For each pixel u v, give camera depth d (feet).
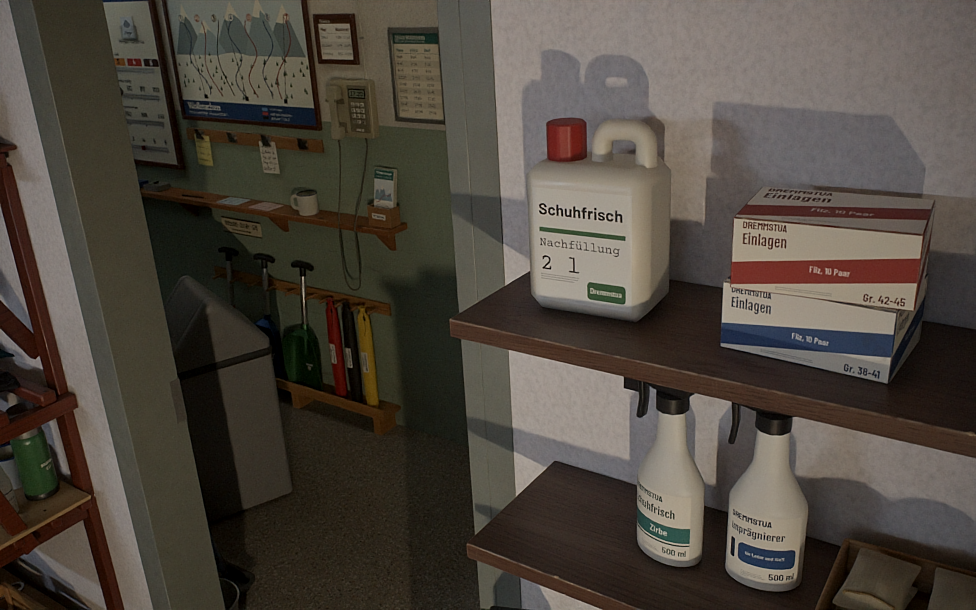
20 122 5.938
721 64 3.157
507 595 4.730
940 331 2.958
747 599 3.271
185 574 7.124
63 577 8.125
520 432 4.298
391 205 11.352
